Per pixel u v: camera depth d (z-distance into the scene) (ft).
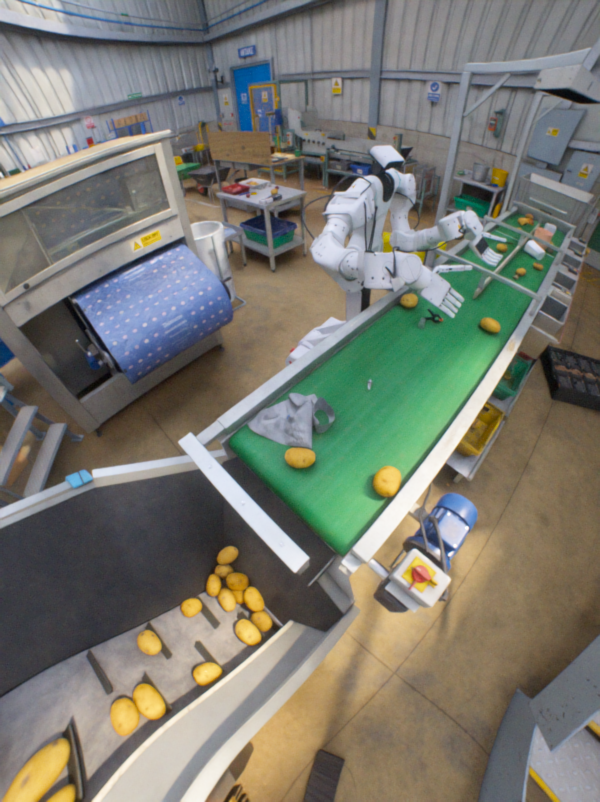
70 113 15.417
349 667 4.058
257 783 3.001
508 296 5.353
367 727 3.413
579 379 6.858
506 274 5.884
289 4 12.564
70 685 1.928
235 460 4.219
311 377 4.213
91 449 6.739
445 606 4.526
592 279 11.200
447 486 5.893
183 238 5.913
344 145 14.898
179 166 18.545
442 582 2.134
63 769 1.527
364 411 3.830
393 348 4.507
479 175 12.278
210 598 3.667
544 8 8.098
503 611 4.312
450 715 3.382
